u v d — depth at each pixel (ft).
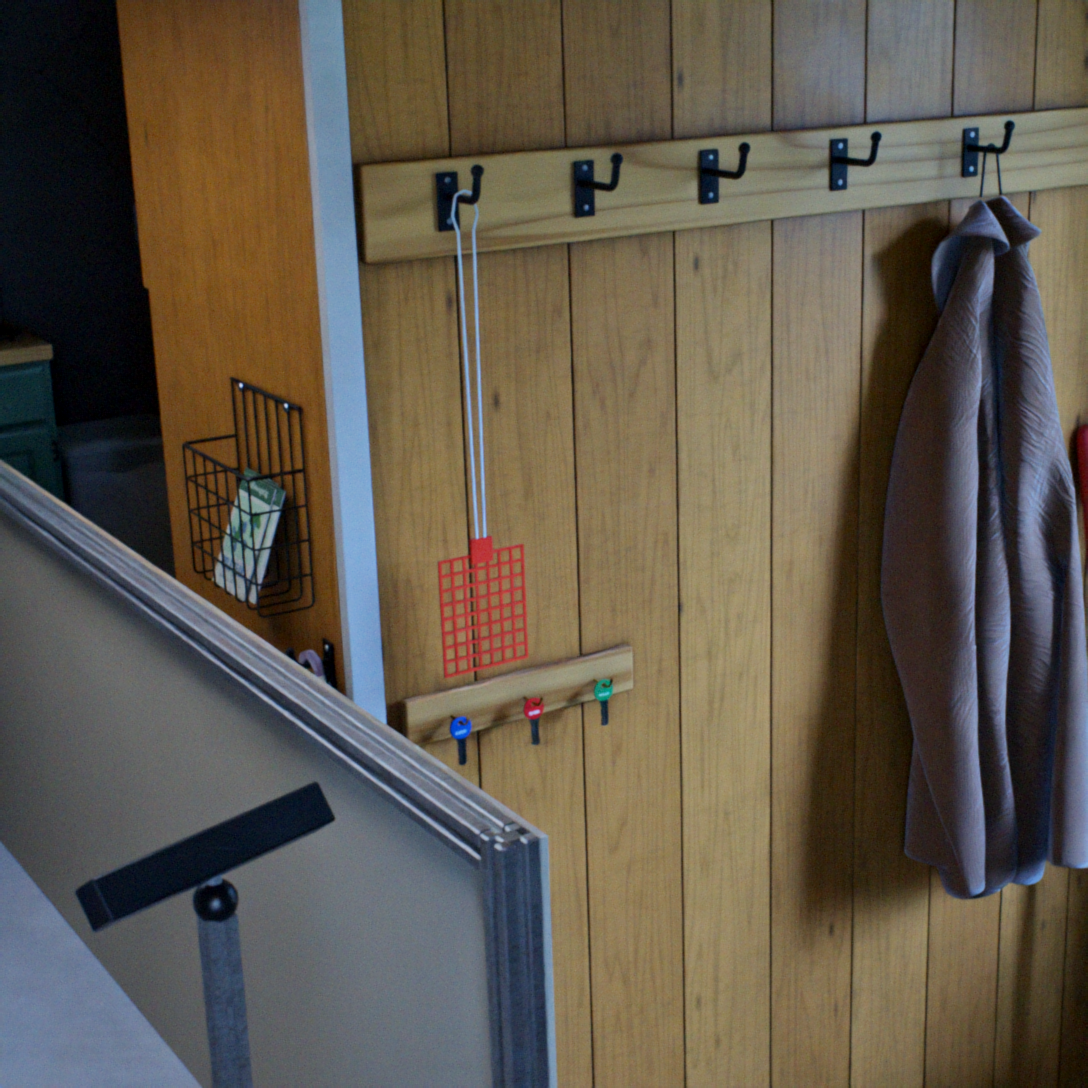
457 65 5.753
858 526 7.147
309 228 5.618
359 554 5.891
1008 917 8.175
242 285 6.139
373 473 5.916
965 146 6.907
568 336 6.207
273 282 5.920
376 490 5.936
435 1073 4.812
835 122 6.628
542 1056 4.251
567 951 6.815
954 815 7.170
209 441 6.343
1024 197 7.230
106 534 6.308
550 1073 4.277
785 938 7.431
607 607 6.557
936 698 7.084
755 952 7.355
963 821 7.173
